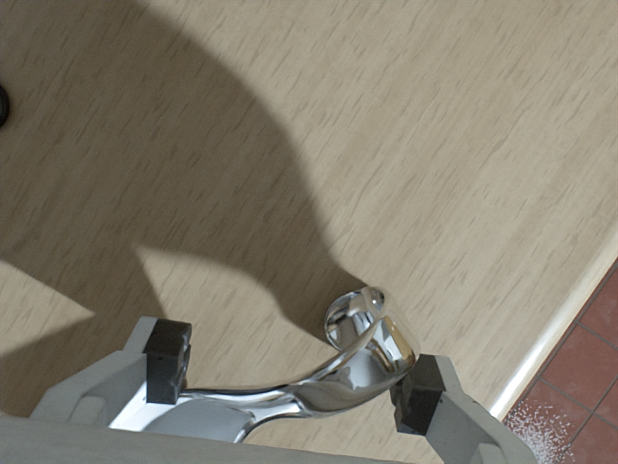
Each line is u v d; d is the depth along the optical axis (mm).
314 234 151
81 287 152
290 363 155
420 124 149
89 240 151
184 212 150
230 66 147
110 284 152
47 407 104
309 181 150
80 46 146
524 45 147
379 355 114
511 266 153
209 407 146
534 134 149
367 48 147
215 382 155
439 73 147
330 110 148
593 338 1090
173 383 130
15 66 146
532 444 1110
